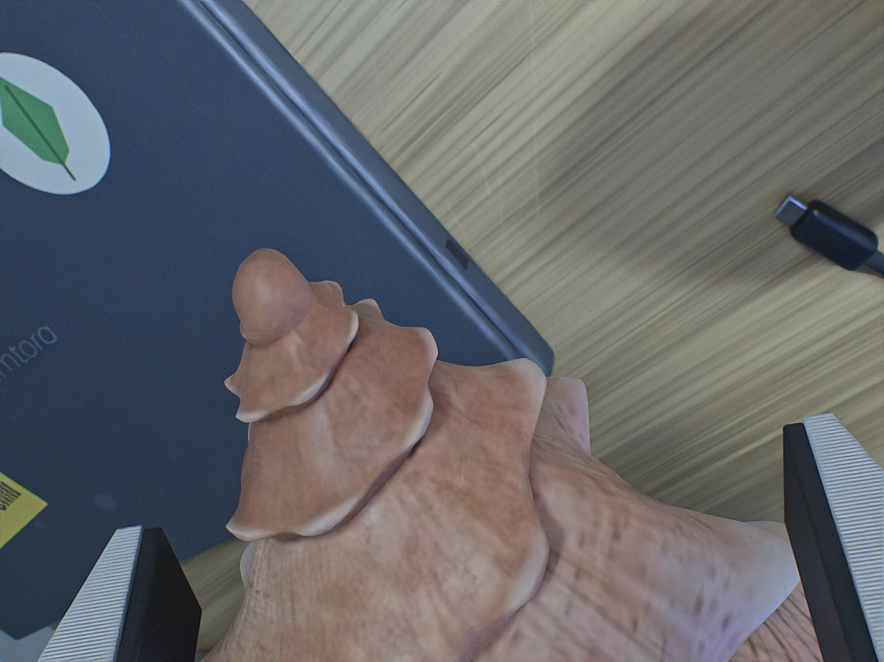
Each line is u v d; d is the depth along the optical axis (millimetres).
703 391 401
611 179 352
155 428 437
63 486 473
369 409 101
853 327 370
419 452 104
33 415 446
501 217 370
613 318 388
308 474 100
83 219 374
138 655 111
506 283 387
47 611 540
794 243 354
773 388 393
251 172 348
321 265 366
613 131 341
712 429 412
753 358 387
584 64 329
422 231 362
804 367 385
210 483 452
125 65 332
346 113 356
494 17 325
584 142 346
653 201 354
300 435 100
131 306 396
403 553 102
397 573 102
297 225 358
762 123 330
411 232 361
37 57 336
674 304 379
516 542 103
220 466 444
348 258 362
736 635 118
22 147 359
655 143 341
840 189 339
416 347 105
